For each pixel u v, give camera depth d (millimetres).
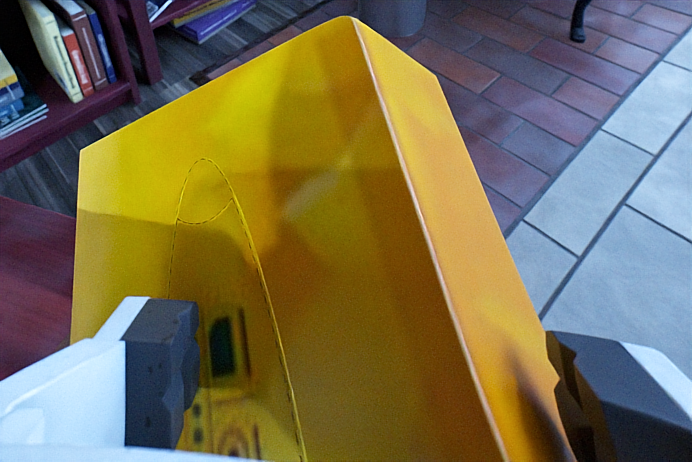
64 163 1139
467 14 1439
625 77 1193
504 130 1095
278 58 127
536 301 818
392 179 99
